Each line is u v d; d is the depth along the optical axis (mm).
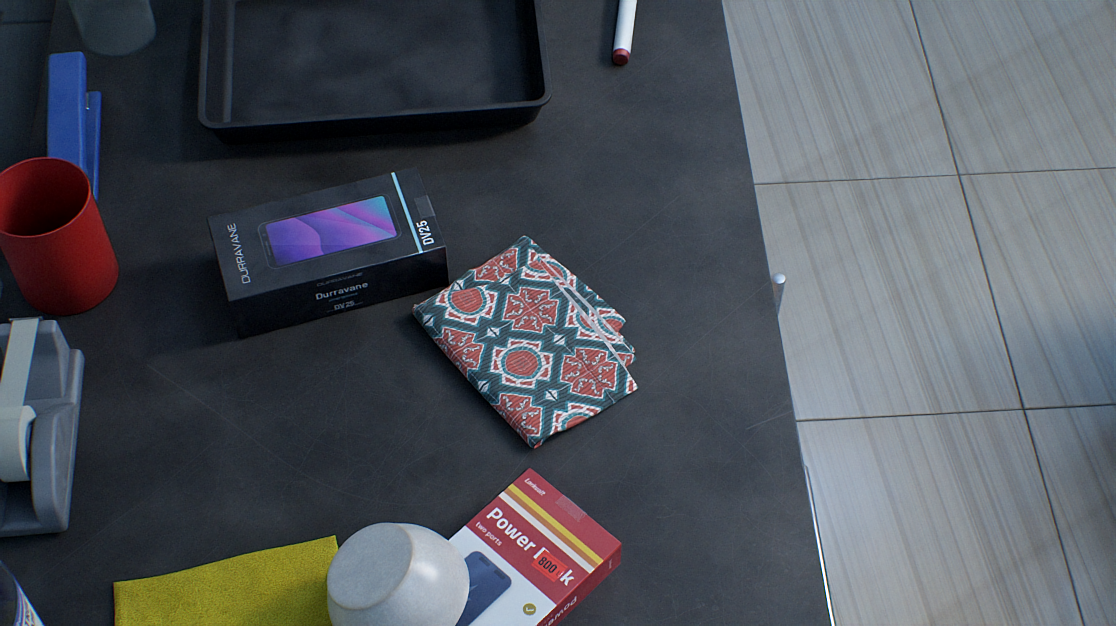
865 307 2359
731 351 1211
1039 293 2375
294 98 1365
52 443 1094
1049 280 2390
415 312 1217
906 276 2394
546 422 1159
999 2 2751
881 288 2380
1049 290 2378
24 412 1099
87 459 1154
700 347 1214
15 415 1090
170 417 1175
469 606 1052
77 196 1223
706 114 1359
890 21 2722
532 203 1299
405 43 1405
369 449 1159
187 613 1078
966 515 2151
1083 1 2752
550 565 1070
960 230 2447
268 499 1134
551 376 1184
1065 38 2698
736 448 1160
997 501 2163
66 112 1289
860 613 2065
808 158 2535
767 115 2591
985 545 2124
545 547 1078
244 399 1185
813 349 2314
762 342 1216
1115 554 2116
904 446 2215
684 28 1421
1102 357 2306
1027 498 2166
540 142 1339
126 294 1243
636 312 1233
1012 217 2463
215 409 1179
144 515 1126
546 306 1223
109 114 1357
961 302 2365
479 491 1138
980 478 2185
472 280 1237
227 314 1231
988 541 2127
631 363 1202
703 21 1427
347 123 1314
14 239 1154
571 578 1064
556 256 1266
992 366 2296
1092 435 2227
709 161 1327
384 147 1335
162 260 1263
